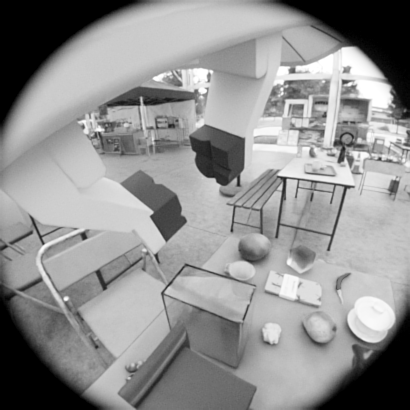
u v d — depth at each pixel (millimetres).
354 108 7666
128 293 887
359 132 7748
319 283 572
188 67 3760
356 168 4073
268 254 712
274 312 496
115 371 371
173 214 55
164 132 9740
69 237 757
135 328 726
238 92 59
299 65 3614
